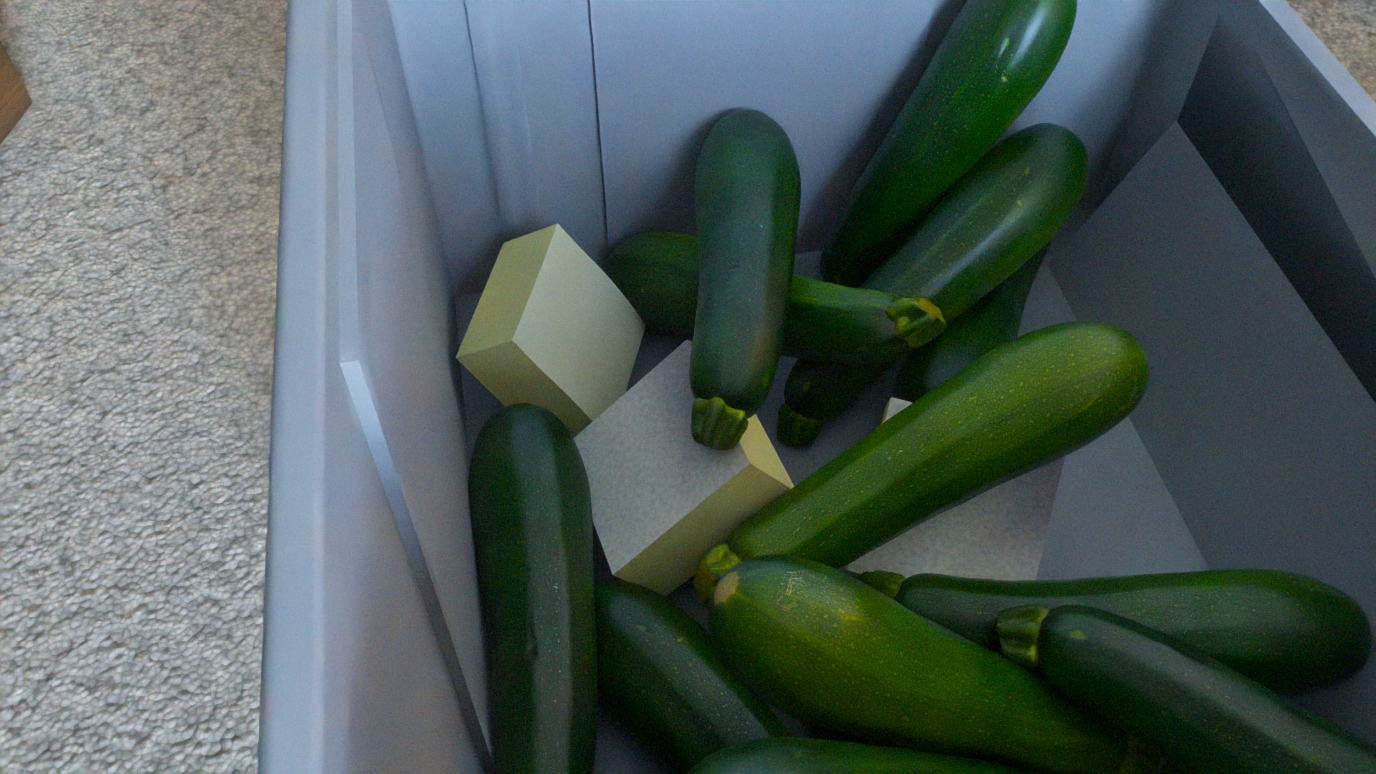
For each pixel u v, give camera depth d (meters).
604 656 0.473
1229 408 0.549
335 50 0.326
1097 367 0.461
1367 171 0.472
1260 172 0.540
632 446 0.518
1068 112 0.637
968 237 0.557
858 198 0.595
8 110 0.784
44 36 0.855
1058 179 0.558
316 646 0.201
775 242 0.514
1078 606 0.440
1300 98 0.506
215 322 0.679
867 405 0.608
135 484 0.609
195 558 0.582
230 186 0.752
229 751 0.520
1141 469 0.581
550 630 0.444
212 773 0.514
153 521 0.595
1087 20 0.593
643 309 0.604
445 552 0.377
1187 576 0.474
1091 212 0.696
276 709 0.194
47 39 0.853
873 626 0.390
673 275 0.584
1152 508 0.567
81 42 0.850
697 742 0.452
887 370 0.622
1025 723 0.428
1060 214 0.564
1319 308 0.513
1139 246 0.612
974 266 0.558
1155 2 0.592
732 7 0.545
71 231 0.727
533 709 0.425
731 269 0.498
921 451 0.465
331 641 0.208
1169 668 0.413
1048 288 0.658
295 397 0.235
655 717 0.459
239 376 0.654
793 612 0.380
